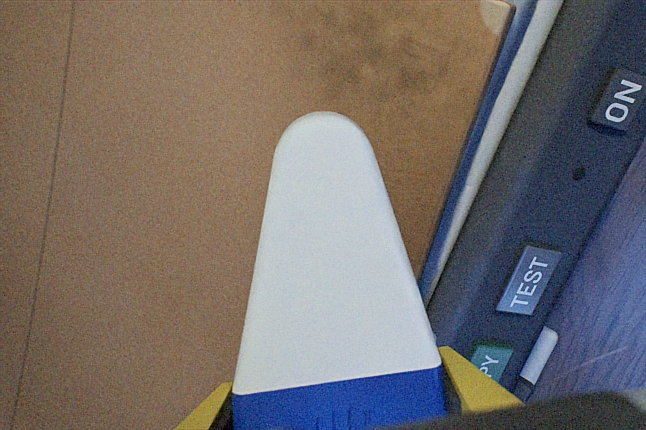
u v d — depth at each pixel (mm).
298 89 181
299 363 135
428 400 138
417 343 139
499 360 220
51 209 222
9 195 227
